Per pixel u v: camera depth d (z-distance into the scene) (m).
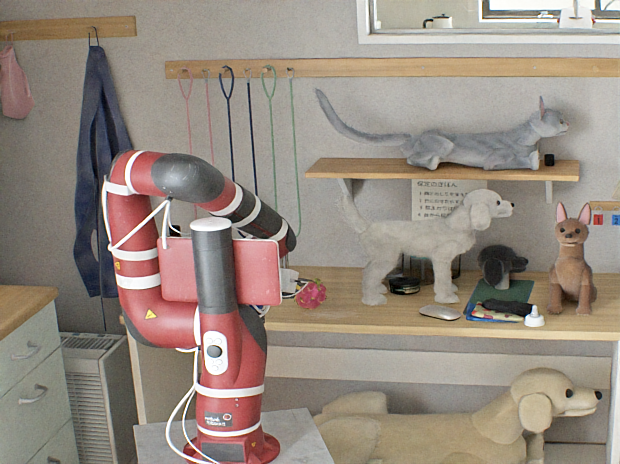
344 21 3.279
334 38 3.302
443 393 3.613
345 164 3.324
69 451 3.178
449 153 3.198
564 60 3.177
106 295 3.568
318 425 3.370
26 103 3.530
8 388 2.824
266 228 2.585
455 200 3.392
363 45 3.292
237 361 2.483
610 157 3.261
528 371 3.260
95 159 3.556
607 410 3.524
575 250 2.984
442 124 3.326
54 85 3.519
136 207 2.480
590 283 3.016
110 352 3.404
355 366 3.622
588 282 3.011
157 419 3.385
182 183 2.346
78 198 3.544
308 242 3.529
